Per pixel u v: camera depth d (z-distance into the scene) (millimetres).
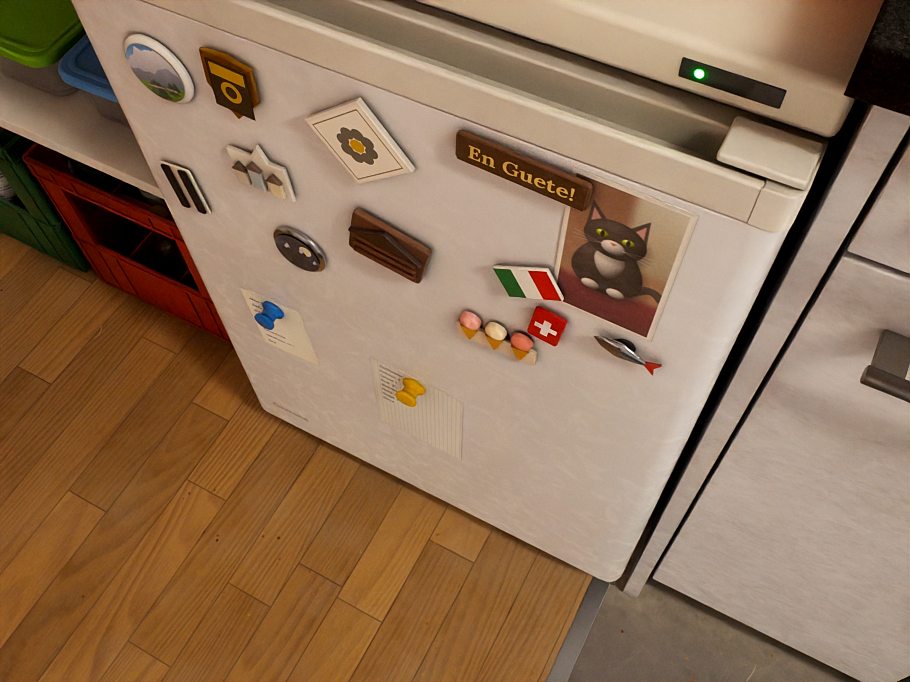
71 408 1303
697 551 914
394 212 640
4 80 1026
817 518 738
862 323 529
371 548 1179
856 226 493
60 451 1266
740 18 453
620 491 829
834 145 673
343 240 710
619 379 669
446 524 1195
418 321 757
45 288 1420
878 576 766
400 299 742
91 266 1436
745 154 451
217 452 1259
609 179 501
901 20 375
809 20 451
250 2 538
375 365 878
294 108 598
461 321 701
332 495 1221
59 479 1243
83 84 915
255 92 596
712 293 536
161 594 1153
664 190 485
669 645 1104
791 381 608
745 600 954
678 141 498
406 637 1117
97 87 910
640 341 615
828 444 646
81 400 1310
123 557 1181
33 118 991
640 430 716
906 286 489
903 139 440
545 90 517
